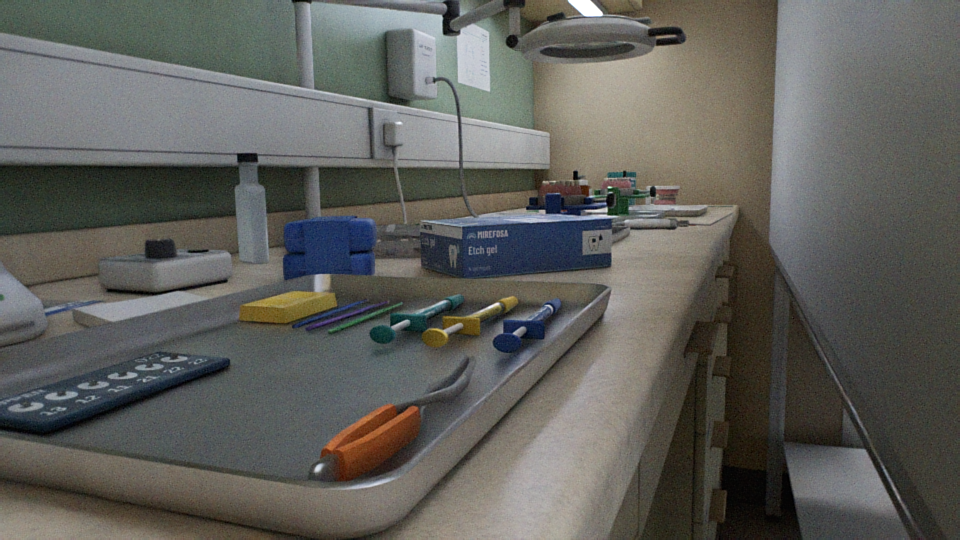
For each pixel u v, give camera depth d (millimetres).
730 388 2078
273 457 234
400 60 1299
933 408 403
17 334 419
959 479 357
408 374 330
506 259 661
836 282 762
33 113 616
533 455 239
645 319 457
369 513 177
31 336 431
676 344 445
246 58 955
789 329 1995
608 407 286
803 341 1985
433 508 202
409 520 195
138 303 500
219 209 917
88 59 665
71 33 712
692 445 1185
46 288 653
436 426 260
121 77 700
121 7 766
